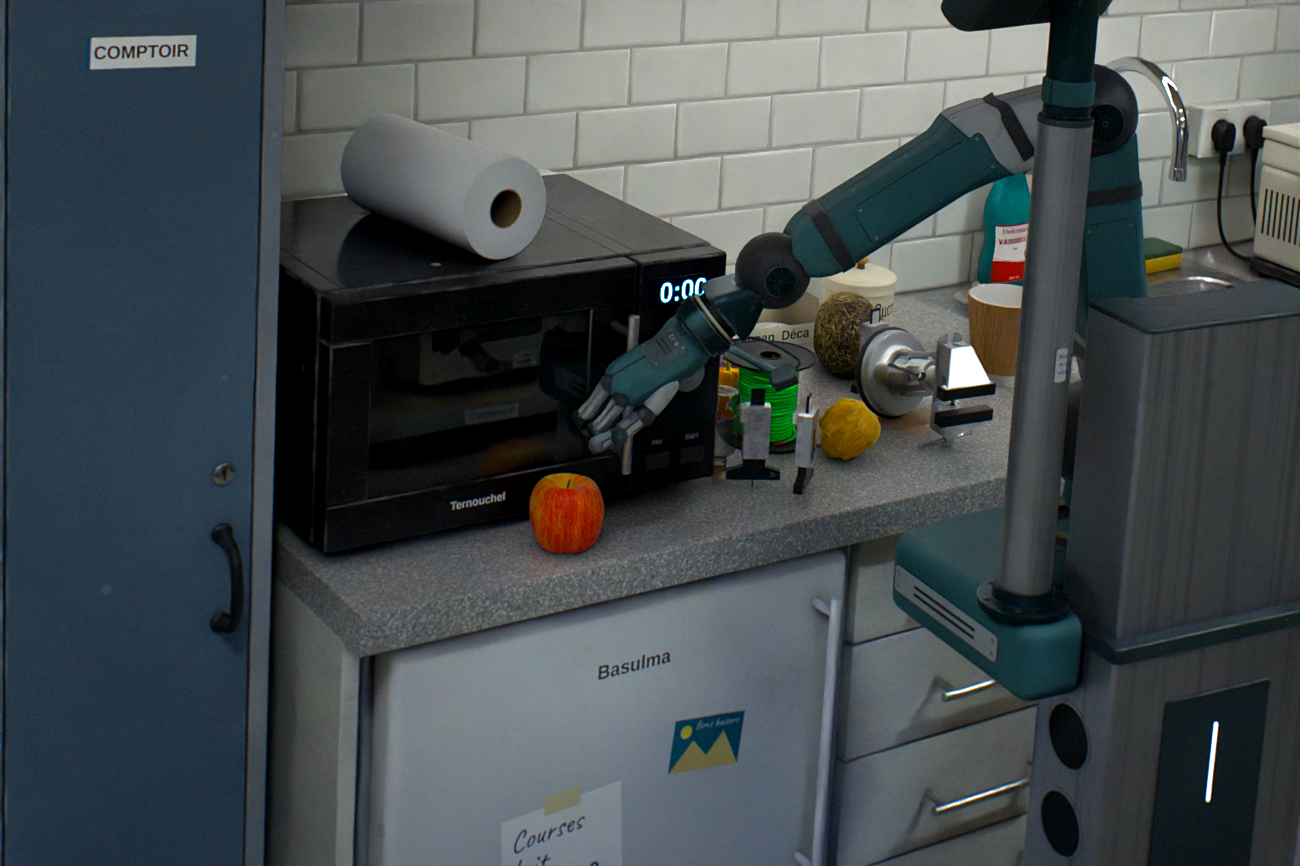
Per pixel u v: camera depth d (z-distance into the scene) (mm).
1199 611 2169
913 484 2513
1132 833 2157
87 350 2028
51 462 2027
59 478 2034
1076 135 2054
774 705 2444
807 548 2401
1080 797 2157
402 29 2685
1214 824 2209
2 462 2000
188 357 2086
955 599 2206
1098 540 2143
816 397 2773
